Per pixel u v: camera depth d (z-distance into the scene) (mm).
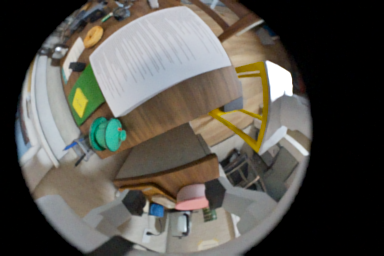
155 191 268
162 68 131
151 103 192
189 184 240
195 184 235
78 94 165
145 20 73
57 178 86
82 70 142
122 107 169
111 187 291
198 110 189
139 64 129
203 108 186
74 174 164
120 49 111
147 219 322
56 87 134
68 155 172
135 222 250
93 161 277
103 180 275
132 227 211
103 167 312
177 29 86
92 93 175
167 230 351
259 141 201
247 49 395
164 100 187
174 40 101
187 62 121
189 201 176
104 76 139
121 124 222
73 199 101
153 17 68
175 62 124
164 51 115
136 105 181
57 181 80
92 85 164
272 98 101
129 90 152
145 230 241
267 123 147
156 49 113
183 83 167
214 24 342
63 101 186
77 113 206
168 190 267
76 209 83
